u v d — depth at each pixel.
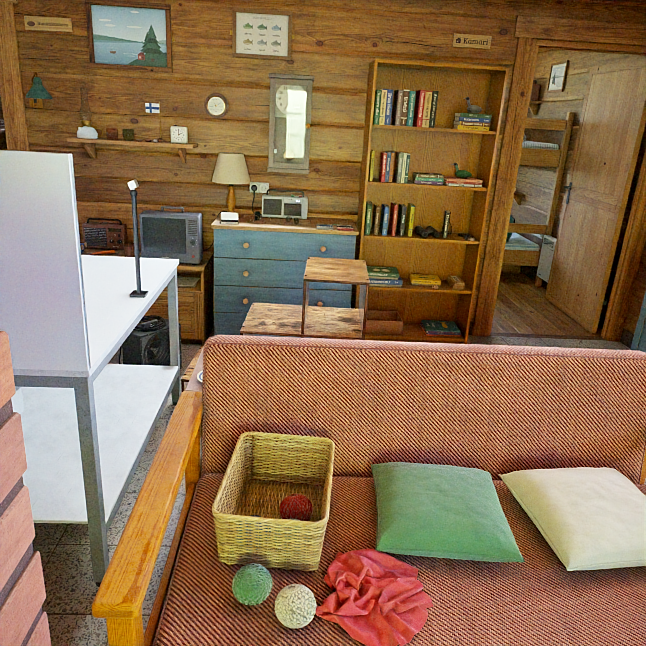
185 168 3.800
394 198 3.907
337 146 3.788
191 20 3.500
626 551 1.417
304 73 3.629
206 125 3.712
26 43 3.510
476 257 3.805
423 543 1.415
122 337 1.933
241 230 3.505
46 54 3.535
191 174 3.815
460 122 3.543
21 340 1.543
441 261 4.072
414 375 1.781
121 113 3.676
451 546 1.414
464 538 1.414
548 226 5.526
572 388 1.813
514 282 5.832
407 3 3.514
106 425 2.368
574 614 1.320
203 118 3.724
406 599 1.324
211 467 1.810
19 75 3.553
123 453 2.184
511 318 4.726
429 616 1.291
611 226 4.239
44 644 0.551
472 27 3.572
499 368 1.789
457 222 3.980
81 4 3.450
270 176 3.839
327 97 3.681
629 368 1.810
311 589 1.346
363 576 1.341
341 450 1.817
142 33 3.506
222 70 3.604
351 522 1.577
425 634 1.245
